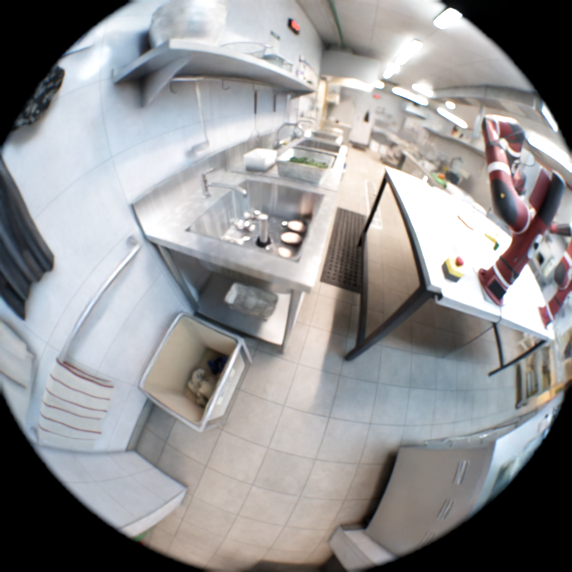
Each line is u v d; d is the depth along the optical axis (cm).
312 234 68.4
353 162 424.4
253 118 110.5
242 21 37.6
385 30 63.0
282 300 124.6
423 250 58.7
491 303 43.3
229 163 105.6
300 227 98.8
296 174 99.4
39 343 18.1
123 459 38.8
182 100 51.3
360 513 39.2
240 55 34.6
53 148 13.5
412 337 130.0
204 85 56.0
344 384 107.3
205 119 70.6
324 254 184.9
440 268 53.3
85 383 31.7
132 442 56.5
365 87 247.9
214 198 82.1
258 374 109.5
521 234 29.0
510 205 27.2
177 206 77.1
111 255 50.6
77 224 32.9
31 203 12.9
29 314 15.6
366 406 96.5
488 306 43.3
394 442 76.3
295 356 119.4
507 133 20.7
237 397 98.1
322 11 56.8
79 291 37.9
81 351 37.7
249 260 57.9
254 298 123.2
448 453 31.1
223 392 75.3
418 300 56.7
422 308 149.3
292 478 64.5
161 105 43.7
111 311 54.2
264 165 101.5
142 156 49.2
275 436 83.7
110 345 53.8
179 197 76.6
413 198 91.3
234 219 100.8
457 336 128.1
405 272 178.3
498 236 91.8
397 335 131.5
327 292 155.6
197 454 68.4
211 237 63.7
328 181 103.9
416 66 126.8
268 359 116.8
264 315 116.2
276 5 37.3
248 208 110.7
